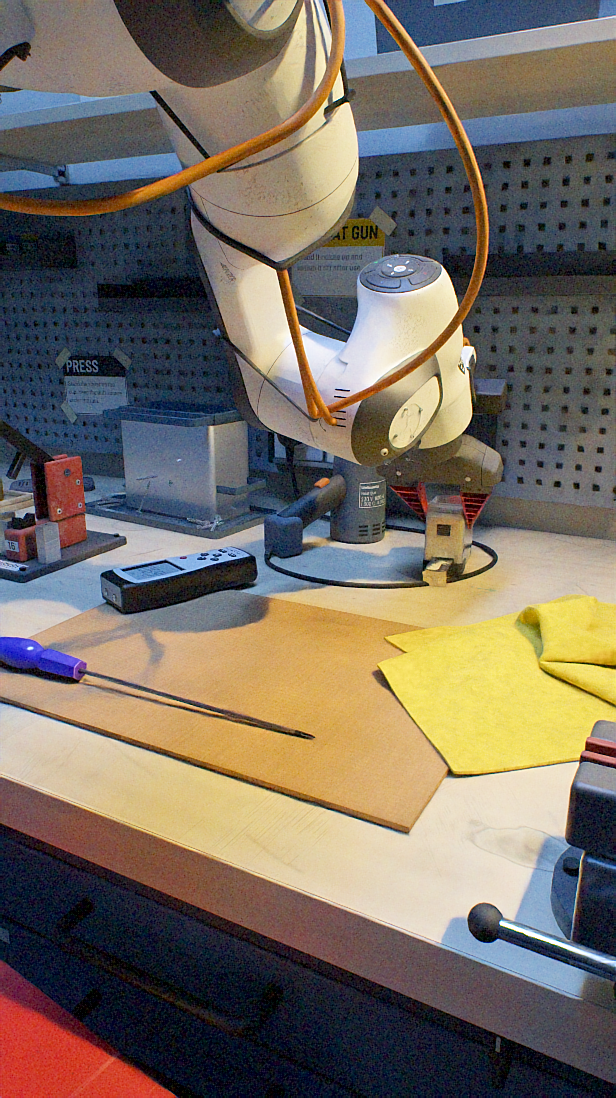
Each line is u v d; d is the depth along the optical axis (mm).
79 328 1388
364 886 428
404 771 525
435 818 485
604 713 604
